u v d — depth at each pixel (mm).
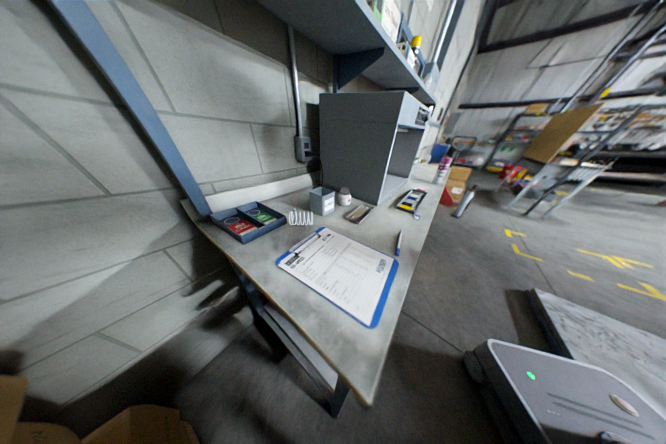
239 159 616
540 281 1613
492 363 805
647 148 5007
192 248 606
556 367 802
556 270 1772
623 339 1153
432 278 1505
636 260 2058
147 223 493
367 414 783
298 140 762
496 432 797
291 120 732
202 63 466
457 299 1341
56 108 354
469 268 1667
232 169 610
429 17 1492
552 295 1377
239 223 546
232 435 720
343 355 263
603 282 1694
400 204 815
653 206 3742
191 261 621
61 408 541
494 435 790
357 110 638
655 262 2057
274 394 811
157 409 535
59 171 376
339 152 774
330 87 848
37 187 368
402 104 545
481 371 867
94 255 449
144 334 606
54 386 509
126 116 405
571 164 2547
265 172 720
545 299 1335
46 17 330
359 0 450
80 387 548
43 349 464
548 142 2831
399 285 388
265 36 557
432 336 1083
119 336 557
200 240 616
